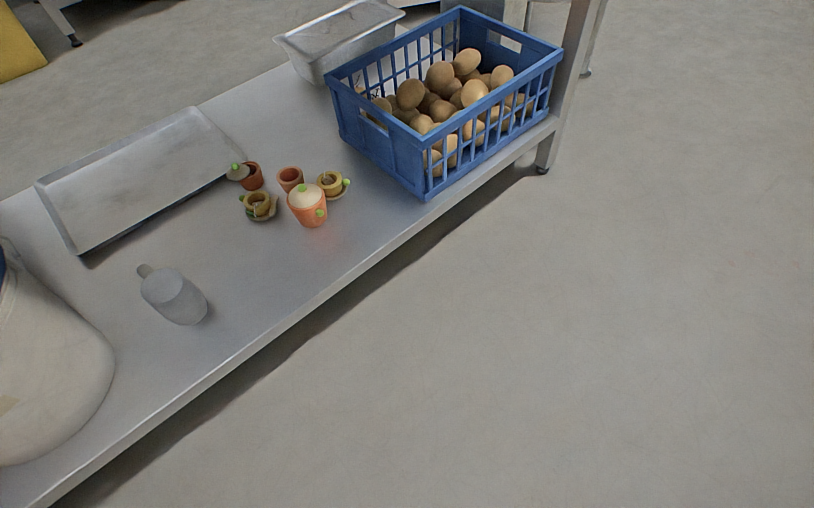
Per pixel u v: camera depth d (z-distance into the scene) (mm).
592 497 738
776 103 1293
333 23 1134
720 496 727
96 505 779
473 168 926
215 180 940
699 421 796
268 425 841
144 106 1486
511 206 1124
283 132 1043
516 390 850
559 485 751
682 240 1029
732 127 1244
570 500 737
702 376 843
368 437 817
